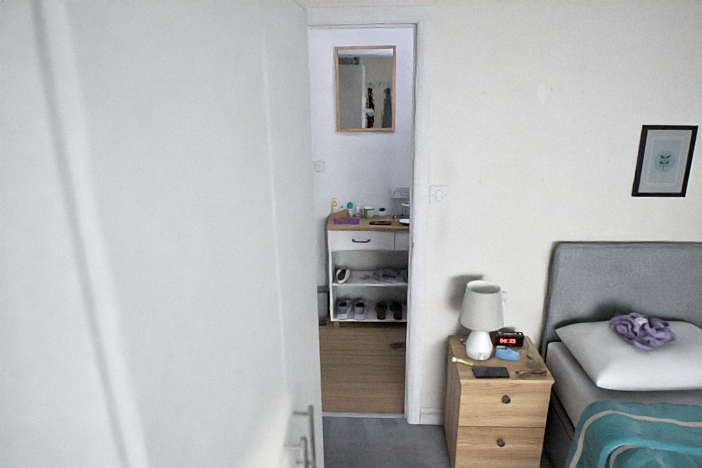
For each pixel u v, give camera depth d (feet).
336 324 11.833
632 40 6.399
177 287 1.363
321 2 6.503
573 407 6.460
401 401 9.057
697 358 6.028
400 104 11.115
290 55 3.115
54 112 0.912
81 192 0.951
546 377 6.663
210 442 1.628
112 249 1.021
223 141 1.768
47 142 0.918
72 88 0.889
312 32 10.749
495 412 6.817
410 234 7.563
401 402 9.028
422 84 6.710
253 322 2.212
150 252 1.197
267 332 2.497
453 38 6.542
